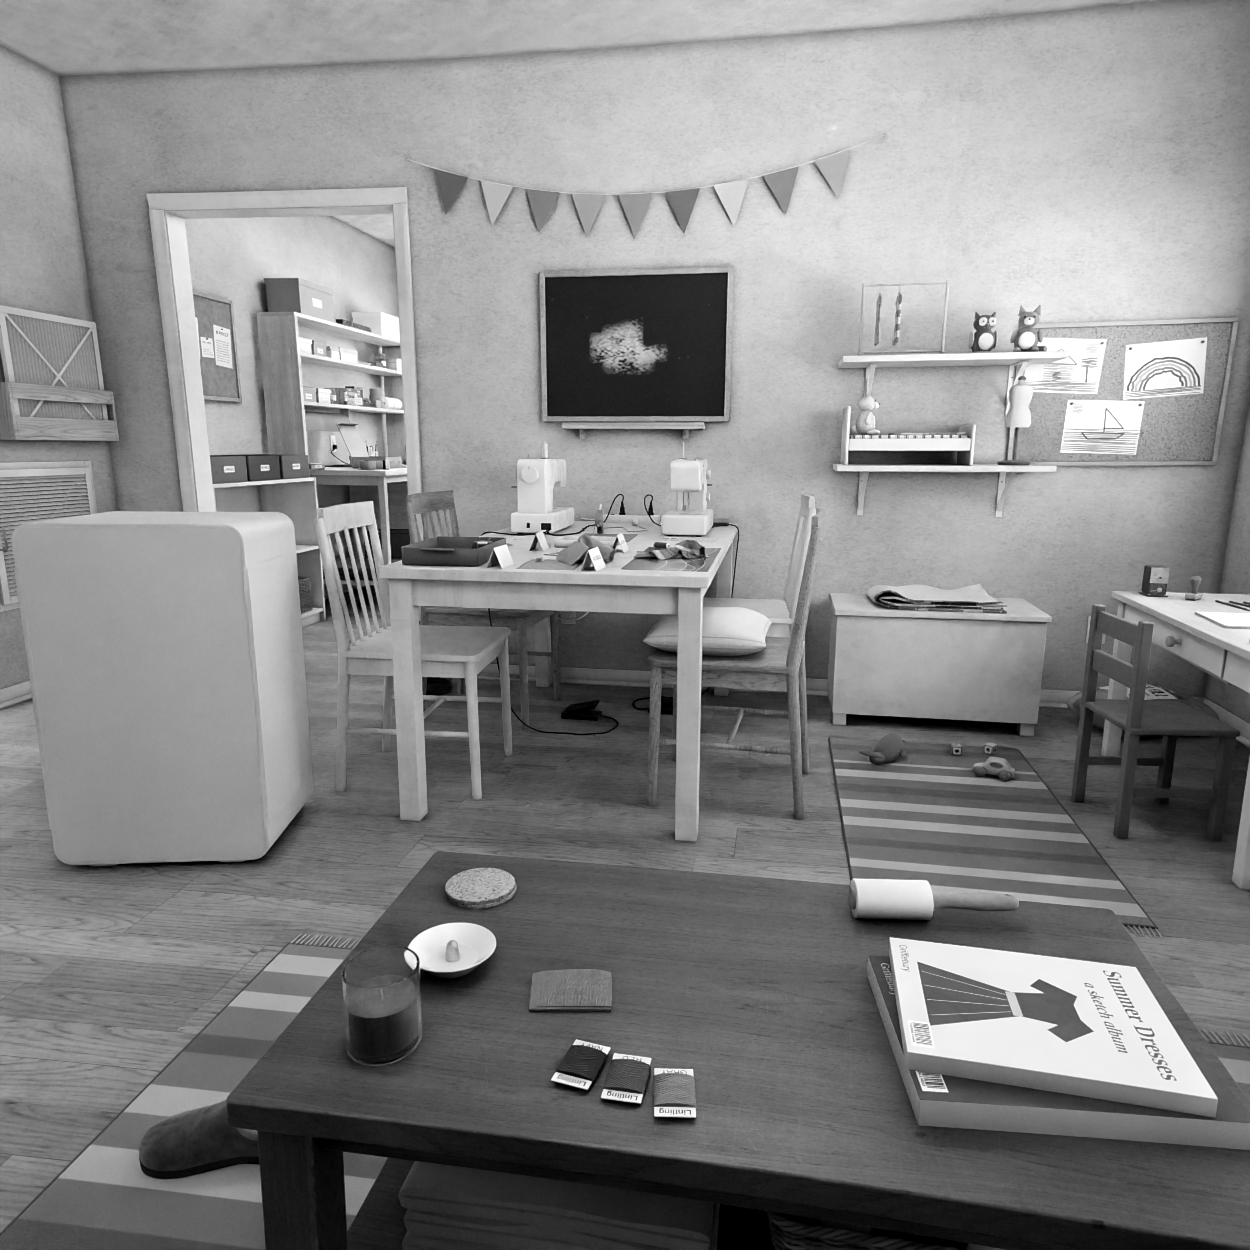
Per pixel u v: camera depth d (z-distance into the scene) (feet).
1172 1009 3.425
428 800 8.919
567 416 12.439
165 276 13.039
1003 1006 3.163
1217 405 11.154
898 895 3.951
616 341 12.144
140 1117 4.791
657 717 8.609
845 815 8.560
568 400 12.412
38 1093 5.004
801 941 3.835
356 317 20.830
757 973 3.604
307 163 12.419
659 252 11.884
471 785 9.306
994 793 9.131
